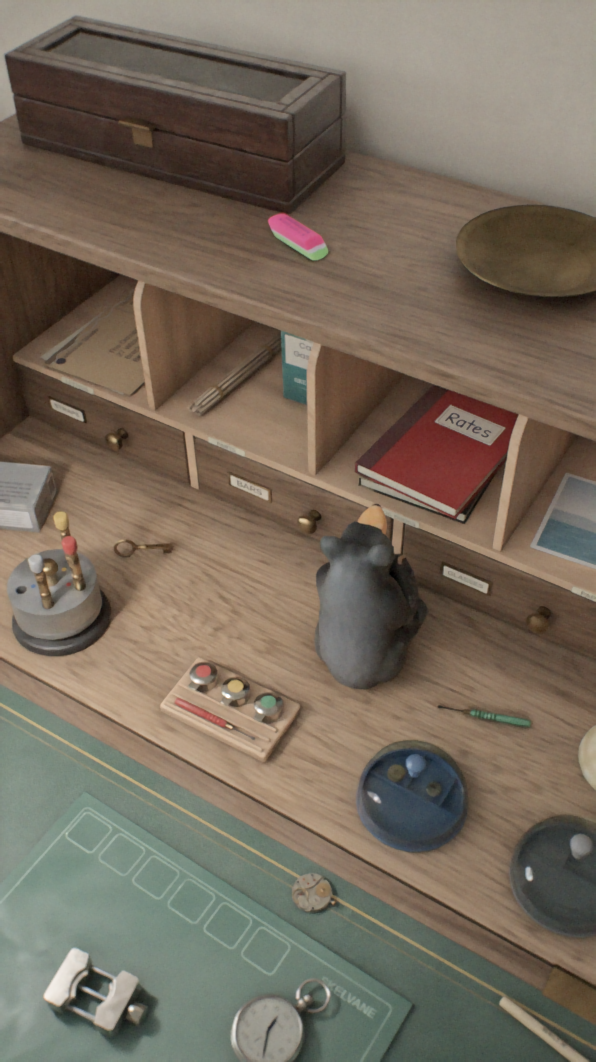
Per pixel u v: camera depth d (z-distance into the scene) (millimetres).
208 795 838
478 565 925
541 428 865
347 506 971
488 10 840
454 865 793
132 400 1056
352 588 797
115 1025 698
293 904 773
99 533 1042
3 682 917
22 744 872
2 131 996
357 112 961
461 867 792
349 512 974
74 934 757
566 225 840
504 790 837
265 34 962
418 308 782
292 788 840
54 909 771
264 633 951
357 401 995
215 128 859
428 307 782
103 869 792
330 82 868
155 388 1030
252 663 928
